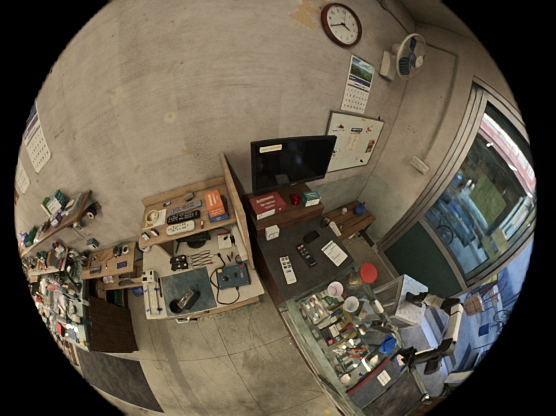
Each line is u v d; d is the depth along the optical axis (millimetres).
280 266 773
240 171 856
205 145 650
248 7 223
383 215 1571
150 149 514
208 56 358
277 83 562
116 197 537
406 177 1166
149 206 677
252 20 284
